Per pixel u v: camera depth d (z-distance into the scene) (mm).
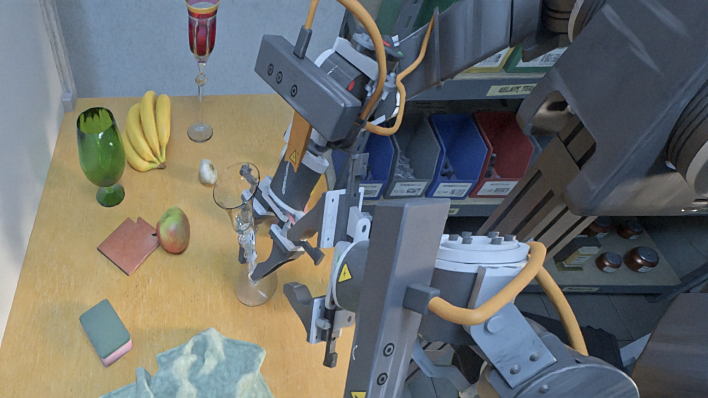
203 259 672
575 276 1506
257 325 607
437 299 176
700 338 231
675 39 250
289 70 314
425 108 1291
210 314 620
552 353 200
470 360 282
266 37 325
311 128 350
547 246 399
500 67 900
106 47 1257
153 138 728
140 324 617
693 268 1461
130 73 1319
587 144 329
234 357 576
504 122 1217
